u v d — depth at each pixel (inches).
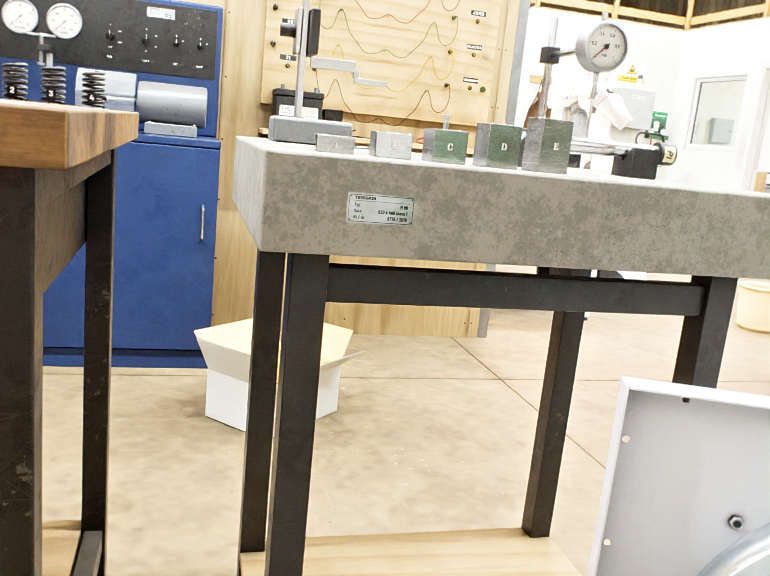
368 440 87.92
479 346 133.64
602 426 100.15
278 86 119.70
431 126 128.45
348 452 84.08
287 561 33.57
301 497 33.04
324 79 121.26
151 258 101.22
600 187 31.58
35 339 22.89
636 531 31.94
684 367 37.60
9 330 22.44
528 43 361.16
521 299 33.94
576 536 70.62
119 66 110.40
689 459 30.99
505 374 118.75
